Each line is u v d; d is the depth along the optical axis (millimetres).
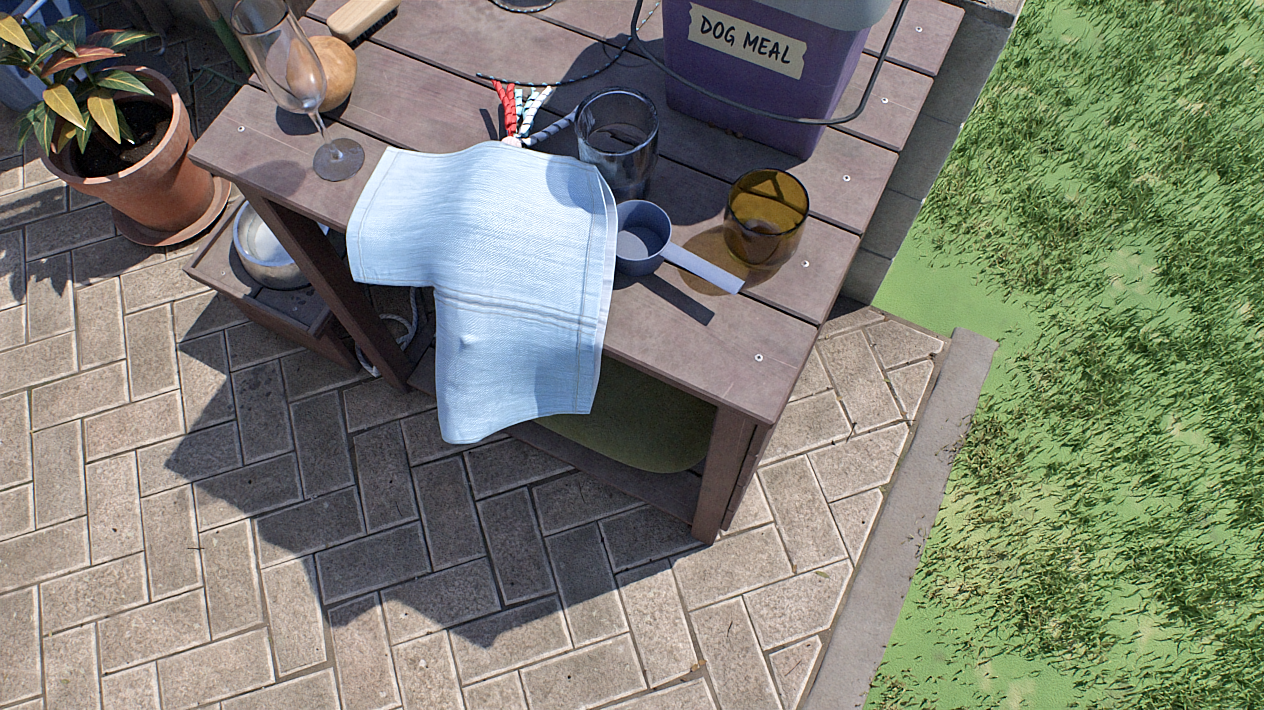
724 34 793
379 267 895
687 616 1450
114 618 1479
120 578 1506
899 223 1396
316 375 1646
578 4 1011
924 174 1271
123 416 1628
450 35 1000
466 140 939
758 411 803
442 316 855
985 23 999
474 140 938
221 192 1816
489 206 823
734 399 808
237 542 1523
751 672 1406
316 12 1023
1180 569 1433
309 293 1465
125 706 1419
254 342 1679
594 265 828
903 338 1629
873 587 1453
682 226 885
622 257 823
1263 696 1345
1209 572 1431
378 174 922
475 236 821
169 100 1663
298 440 1596
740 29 777
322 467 1572
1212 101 1832
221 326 1699
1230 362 1591
